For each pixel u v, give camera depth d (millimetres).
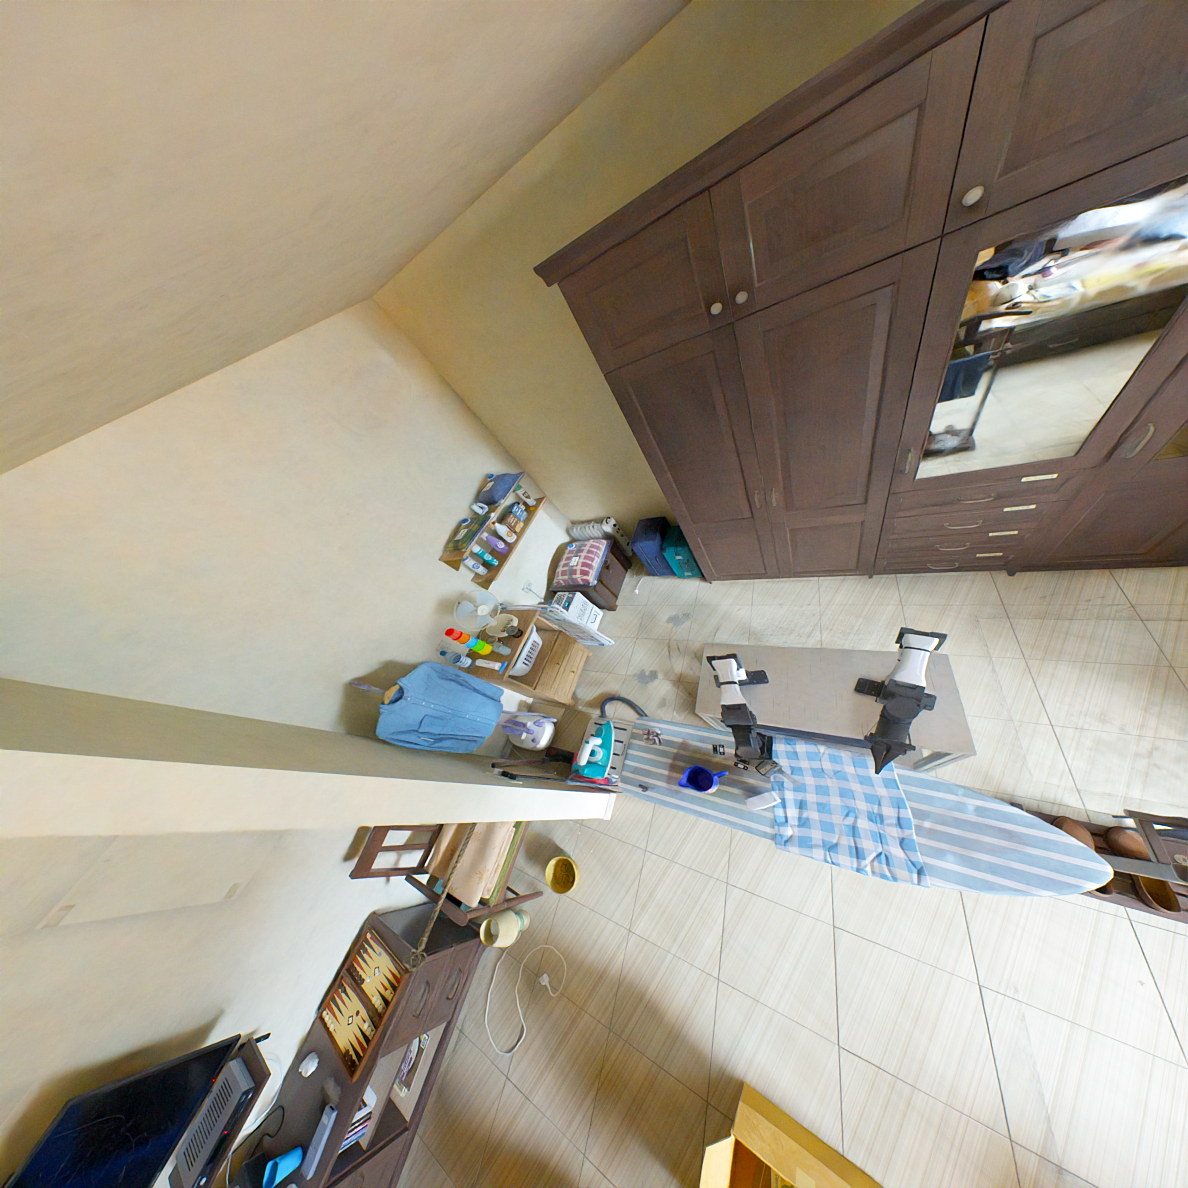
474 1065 1670
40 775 580
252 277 890
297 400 1659
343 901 1756
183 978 1313
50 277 511
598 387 2131
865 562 2193
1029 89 736
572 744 2523
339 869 1746
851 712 1242
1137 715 1479
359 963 1704
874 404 1359
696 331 1273
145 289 670
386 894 1929
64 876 1114
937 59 727
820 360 1265
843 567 2289
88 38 307
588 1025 1592
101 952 1167
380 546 1957
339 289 1446
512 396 2332
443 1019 1716
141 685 1252
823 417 1446
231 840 1430
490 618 2207
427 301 1913
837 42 1006
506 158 1246
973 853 916
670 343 1329
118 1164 1050
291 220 763
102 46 317
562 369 2081
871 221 946
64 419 969
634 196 1375
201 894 1357
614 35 902
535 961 1822
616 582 3209
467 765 1771
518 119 1009
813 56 1033
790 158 882
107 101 357
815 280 1075
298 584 1641
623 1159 1328
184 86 389
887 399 1327
